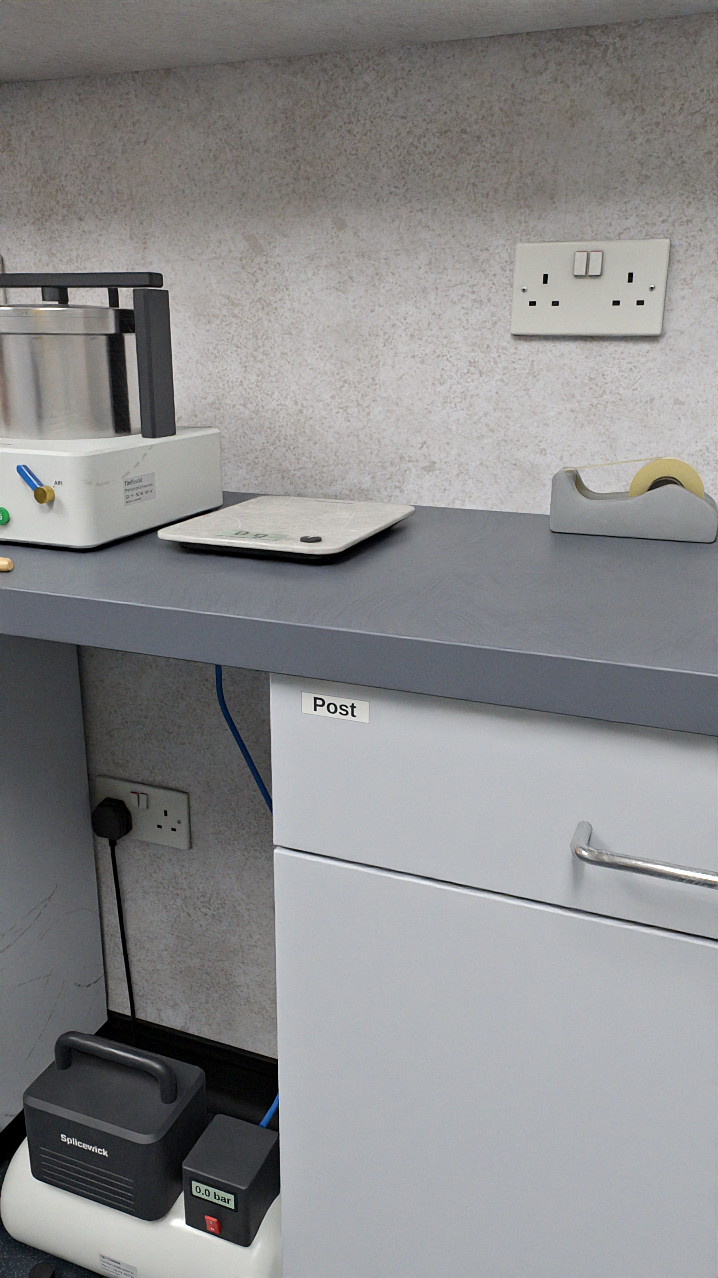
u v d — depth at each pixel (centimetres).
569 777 61.4
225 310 109.4
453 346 101.2
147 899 139.1
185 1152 109.8
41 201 114.1
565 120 91.6
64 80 108.8
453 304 100.0
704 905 60.5
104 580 74.3
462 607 67.7
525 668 59.0
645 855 61.0
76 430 89.0
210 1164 104.6
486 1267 75.3
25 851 123.6
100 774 135.7
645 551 85.2
